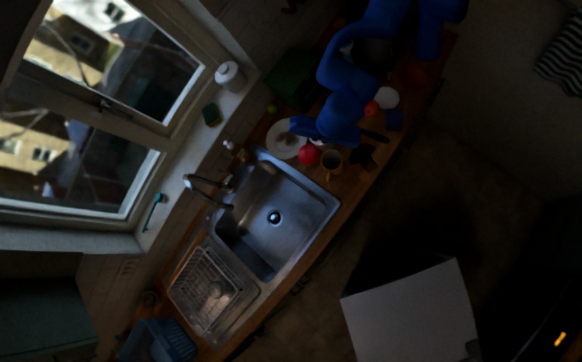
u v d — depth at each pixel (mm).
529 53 469
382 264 1264
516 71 579
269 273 1064
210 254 1041
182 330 1109
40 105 552
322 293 1664
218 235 1117
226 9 635
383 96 821
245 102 969
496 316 876
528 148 815
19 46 322
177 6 647
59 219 790
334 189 878
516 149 907
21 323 509
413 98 765
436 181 1386
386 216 1533
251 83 915
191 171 993
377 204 1578
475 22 570
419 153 1469
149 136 905
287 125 1010
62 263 753
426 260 843
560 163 659
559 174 704
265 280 974
